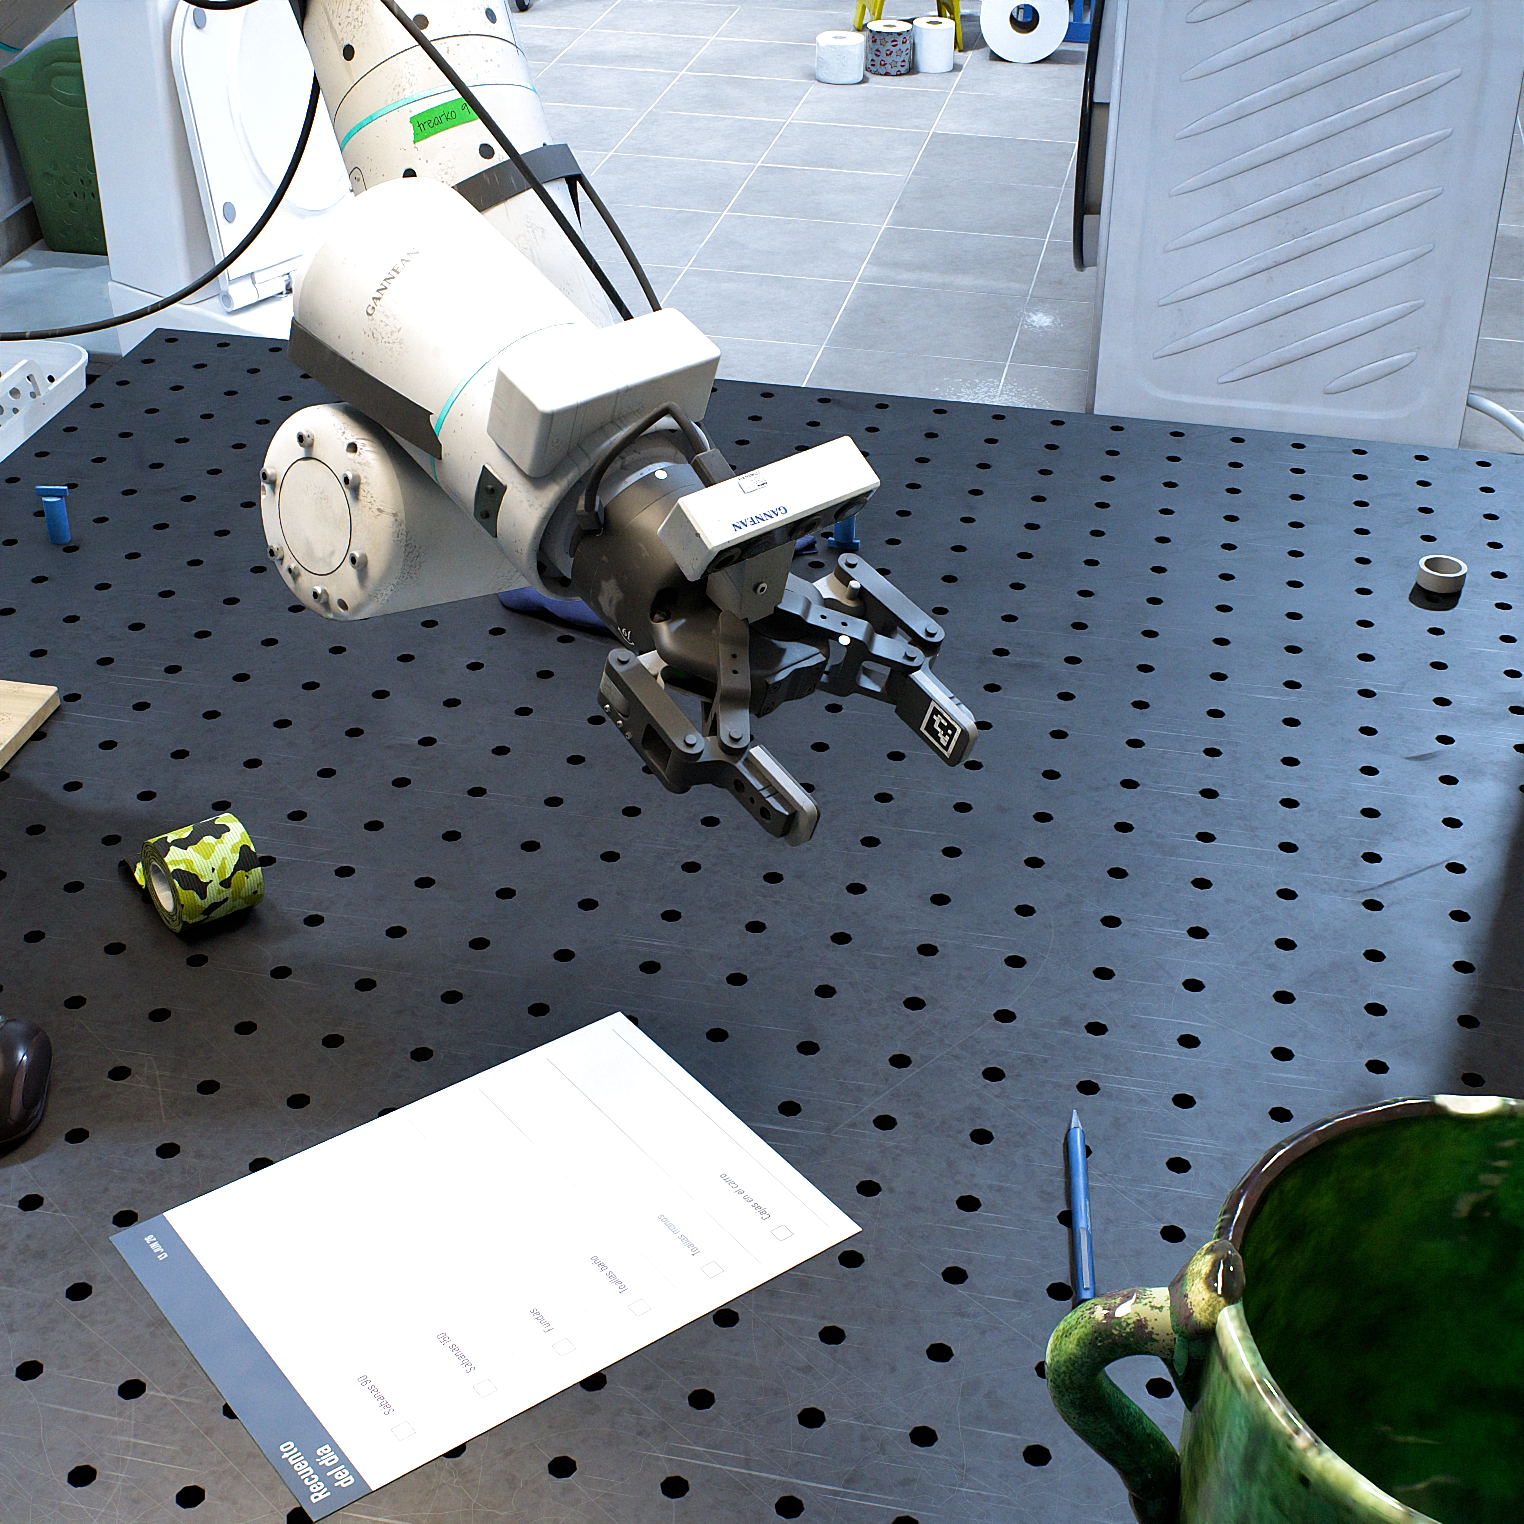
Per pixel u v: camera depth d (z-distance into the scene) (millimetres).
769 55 5597
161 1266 1088
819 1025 1249
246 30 2925
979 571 1705
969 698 1548
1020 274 4323
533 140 1134
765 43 5690
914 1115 1188
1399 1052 1235
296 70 3001
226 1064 1215
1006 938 1319
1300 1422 625
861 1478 987
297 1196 1130
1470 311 3487
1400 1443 817
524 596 1632
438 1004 1261
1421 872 1379
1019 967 1308
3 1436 999
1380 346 3550
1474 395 3588
